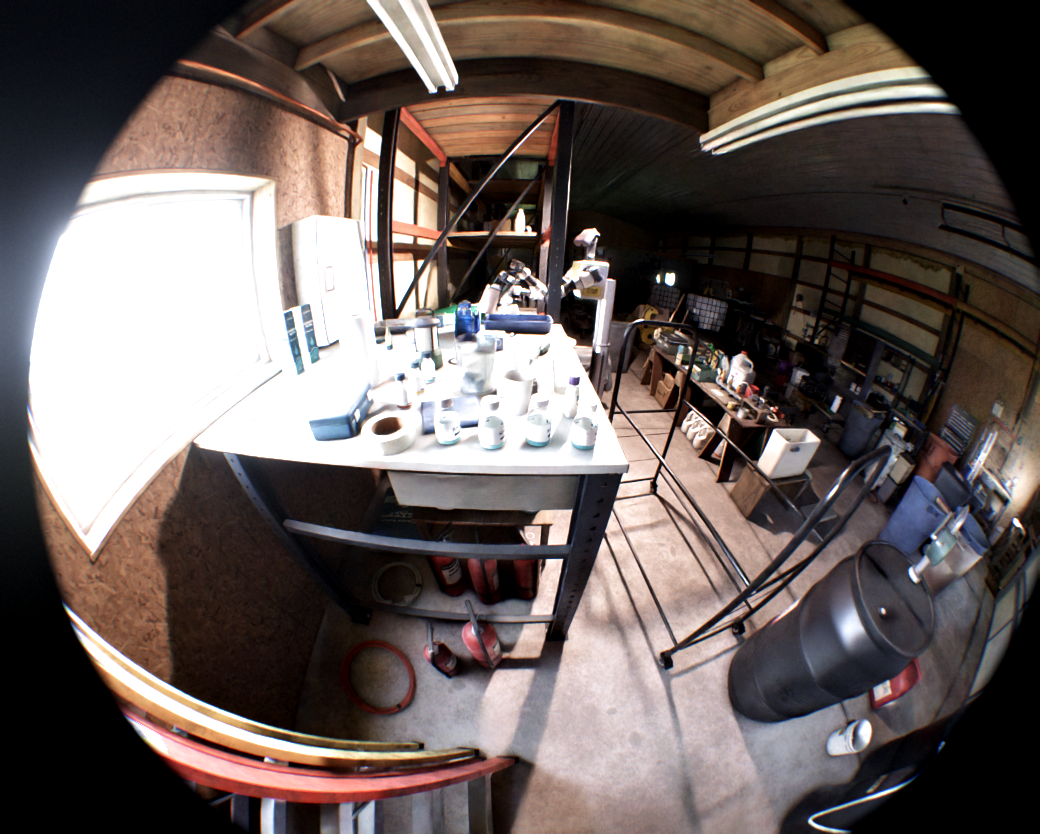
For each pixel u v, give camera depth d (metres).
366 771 0.226
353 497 1.553
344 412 0.552
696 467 2.367
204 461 0.501
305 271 0.897
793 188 3.507
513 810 0.374
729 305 9.089
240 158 0.329
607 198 10.434
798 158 2.451
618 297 11.824
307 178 0.735
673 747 0.606
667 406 3.214
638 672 0.974
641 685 0.913
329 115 0.603
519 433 0.640
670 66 0.579
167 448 0.367
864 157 1.233
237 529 0.615
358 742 0.376
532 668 1.004
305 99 0.404
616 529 1.779
